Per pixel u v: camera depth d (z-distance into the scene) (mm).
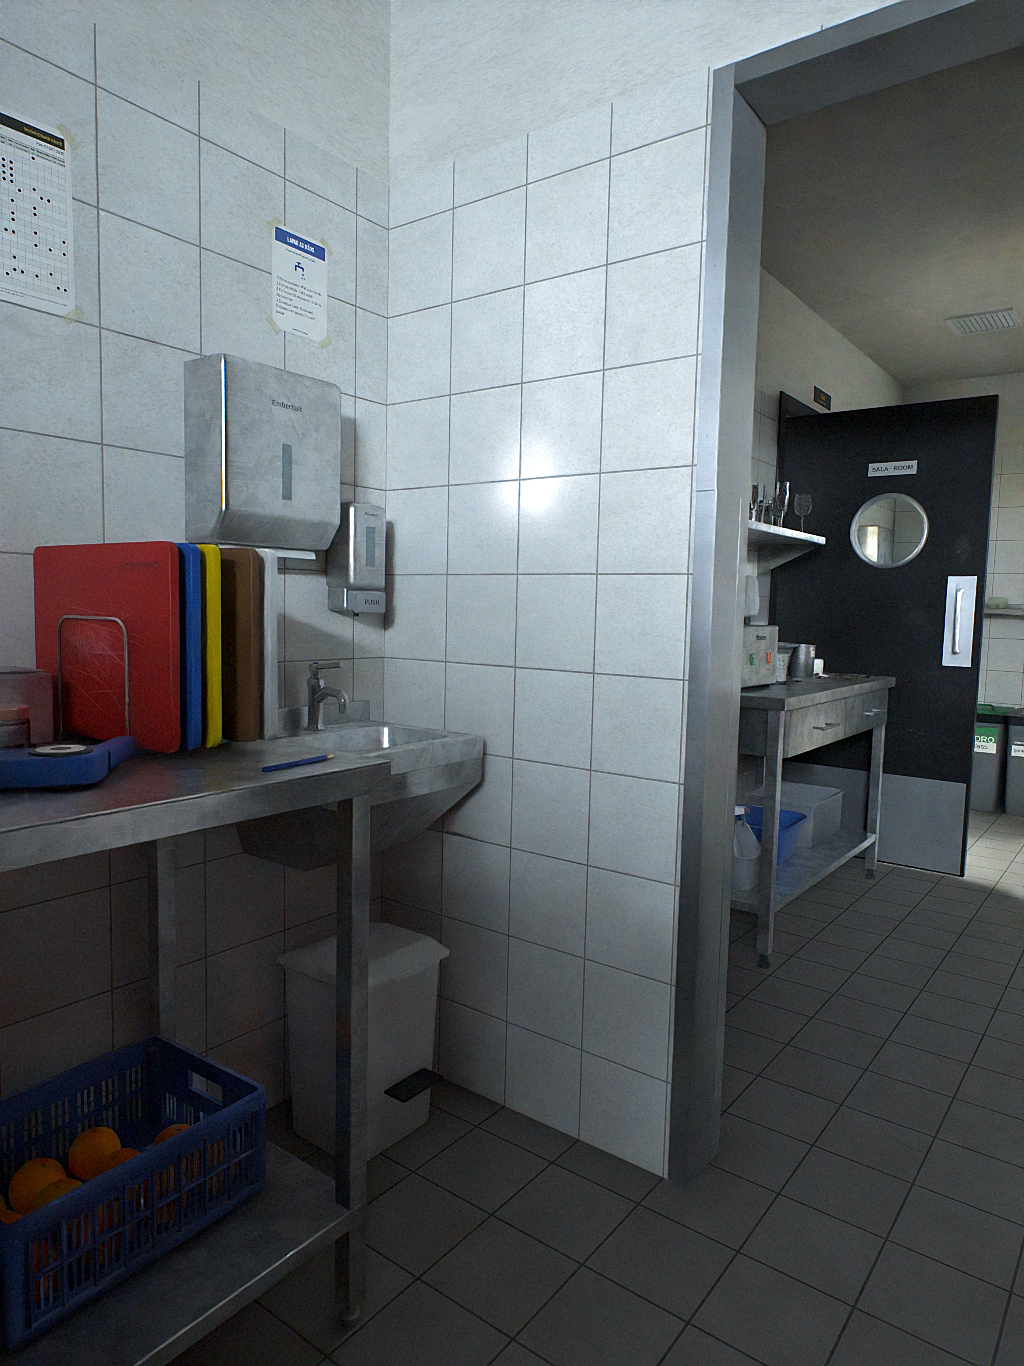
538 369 1839
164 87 1609
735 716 1763
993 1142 1918
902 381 5597
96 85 1512
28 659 1492
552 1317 1418
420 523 2062
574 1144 1875
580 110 1744
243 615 1355
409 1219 1635
